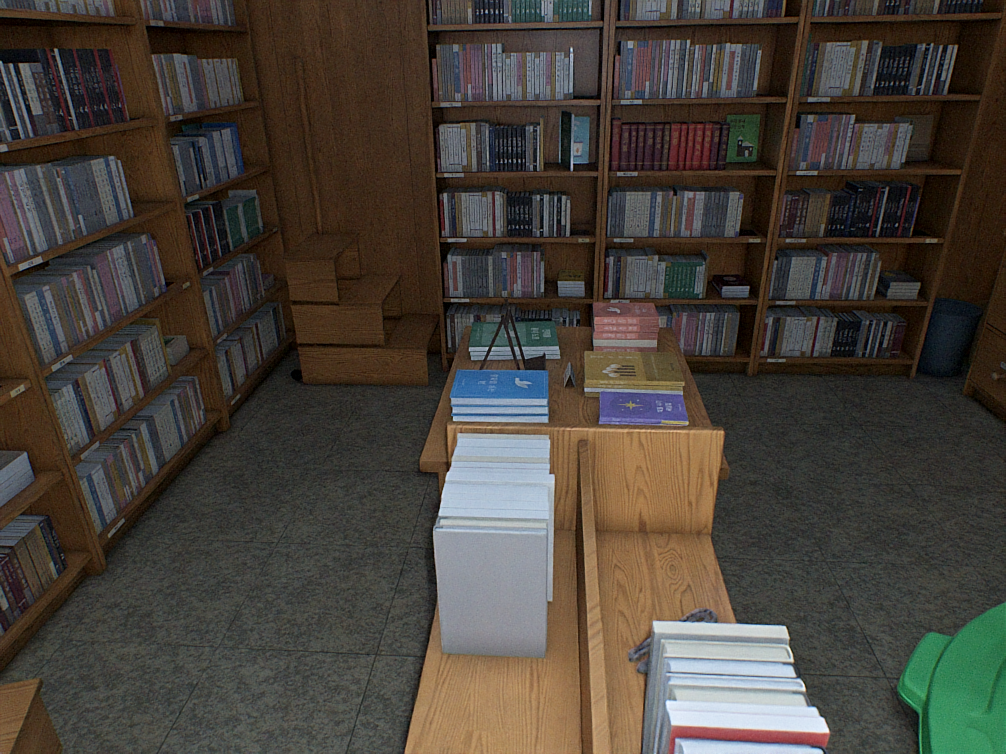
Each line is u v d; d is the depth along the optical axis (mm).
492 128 3033
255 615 2014
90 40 2365
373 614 2009
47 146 2354
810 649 1863
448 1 2832
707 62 2859
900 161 2969
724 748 594
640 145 3018
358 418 3096
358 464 2748
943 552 2209
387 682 1790
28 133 1893
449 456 1120
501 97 2976
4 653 1850
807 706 636
